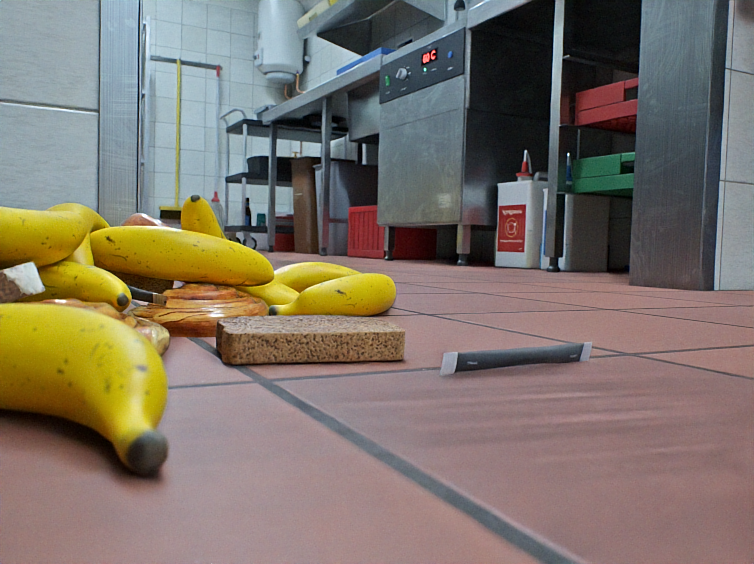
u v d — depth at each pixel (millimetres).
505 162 2465
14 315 240
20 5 690
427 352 418
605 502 176
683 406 290
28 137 700
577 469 203
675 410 283
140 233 491
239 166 5764
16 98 693
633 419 265
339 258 3093
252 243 4477
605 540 153
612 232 2713
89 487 177
